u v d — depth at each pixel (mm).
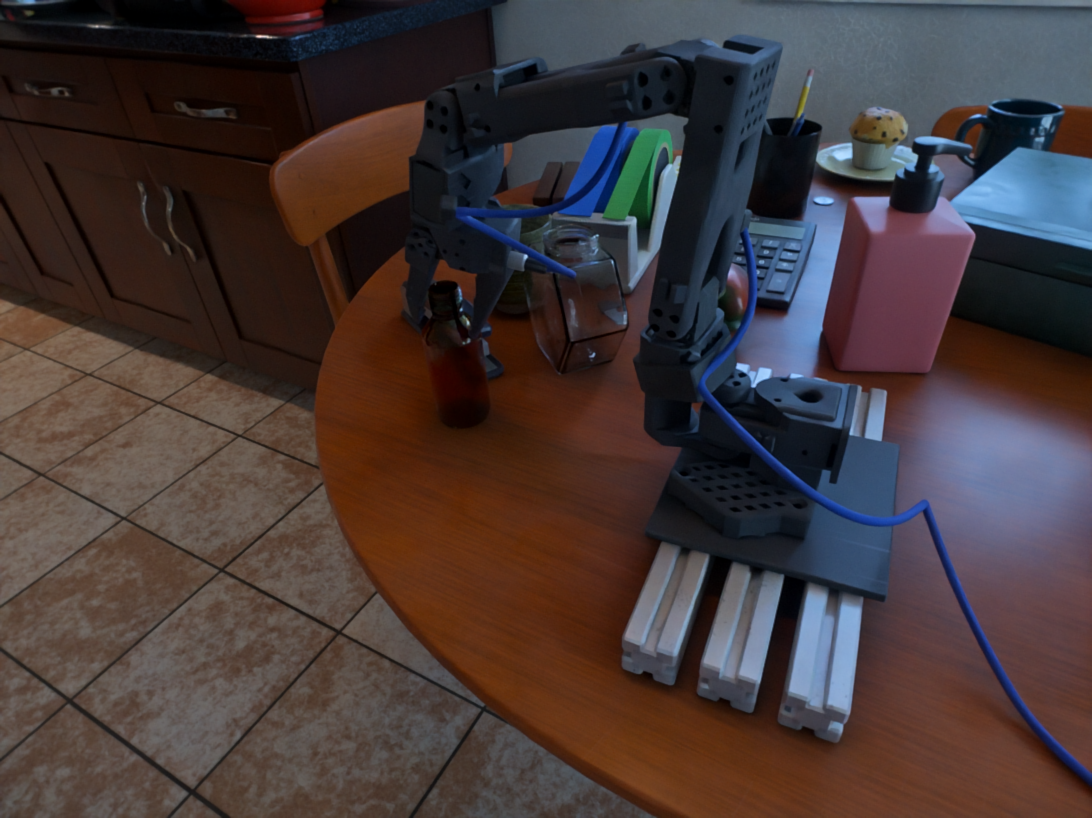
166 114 1441
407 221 1576
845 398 398
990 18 1197
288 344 1710
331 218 1198
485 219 446
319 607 1358
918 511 389
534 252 433
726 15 1393
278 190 1086
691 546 412
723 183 325
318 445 557
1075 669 375
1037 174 694
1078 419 537
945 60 1260
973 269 632
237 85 1288
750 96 309
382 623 1322
